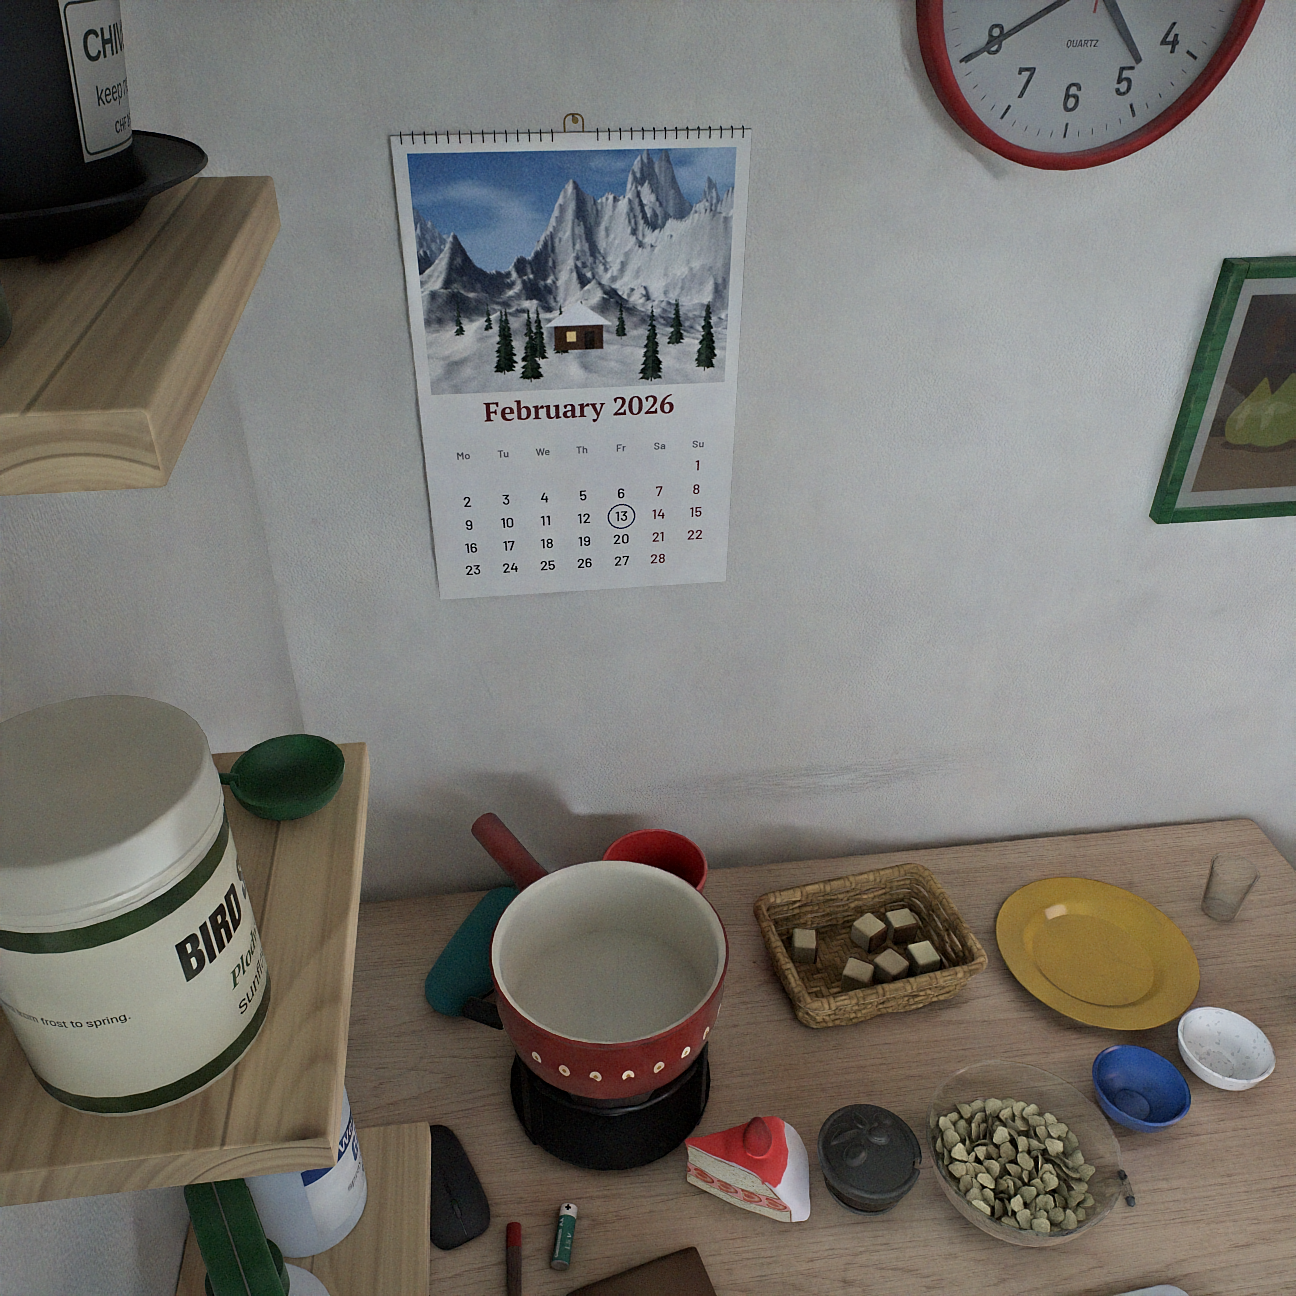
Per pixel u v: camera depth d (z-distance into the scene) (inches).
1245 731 52.04
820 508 42.42
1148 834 53.30
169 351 10.14
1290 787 54.58
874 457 41.53
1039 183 36.75
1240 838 53.14
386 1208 26.15
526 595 42.81
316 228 34.55
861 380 39.76
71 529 21.85
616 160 34.40
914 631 46.25
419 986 45.84
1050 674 48.52
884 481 42.15
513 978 39.98
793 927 47.65
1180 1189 39.14
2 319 9.92
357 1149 25.25
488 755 46.86
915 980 43.26
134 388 9.45
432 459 39.00
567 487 40.28
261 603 38.57
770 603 44.52
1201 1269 36.93
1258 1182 39.37
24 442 9.12
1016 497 43.32
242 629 35.50
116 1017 13.82
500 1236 37.61
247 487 37.68
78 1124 14.83
